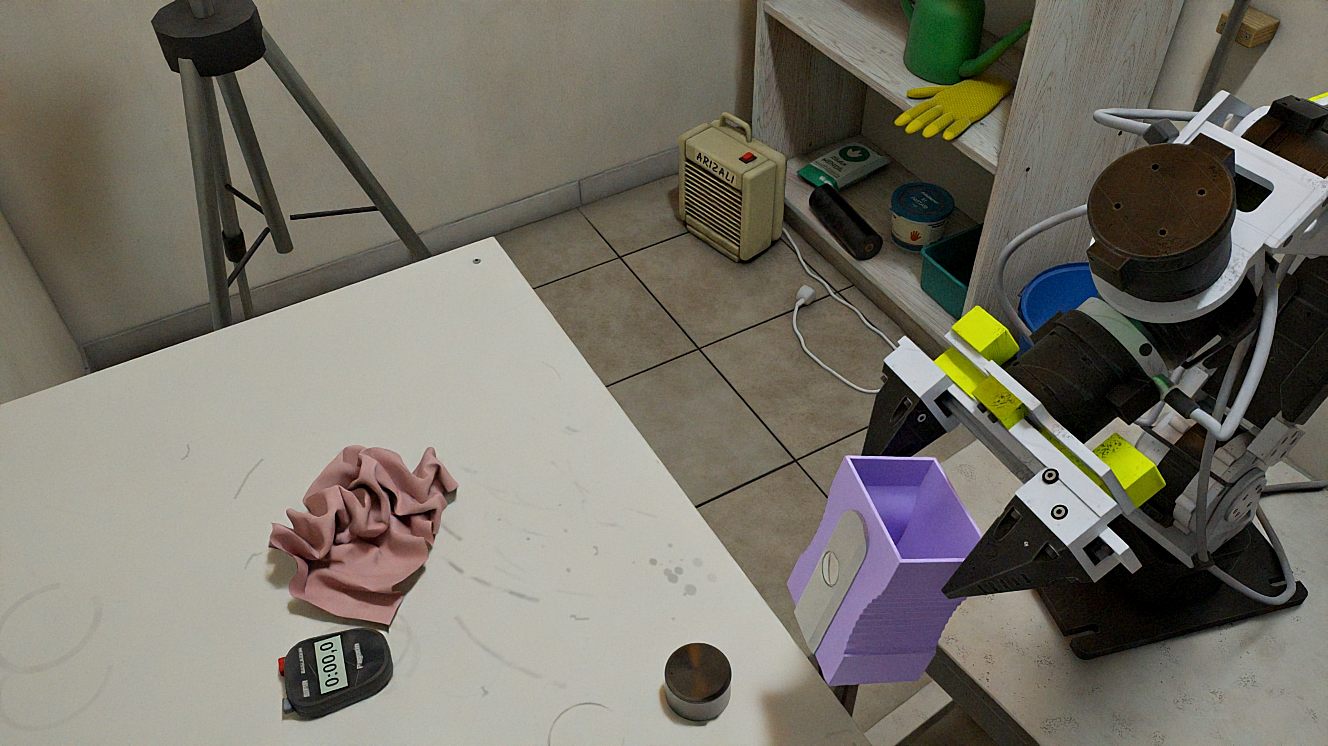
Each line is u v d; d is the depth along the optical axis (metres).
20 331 1.515
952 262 2.061
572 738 0.720
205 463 0.900
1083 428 0.556
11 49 1.639
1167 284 0.499
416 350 0.994
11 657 0.772
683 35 2.254
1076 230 1.852
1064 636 0.865
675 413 1.942
